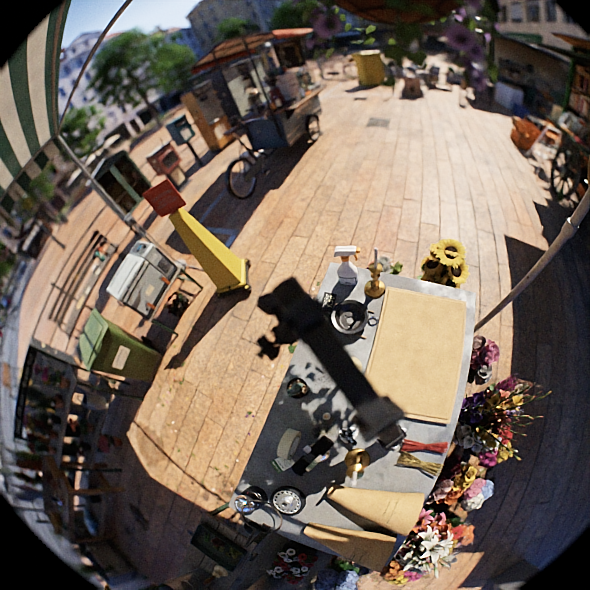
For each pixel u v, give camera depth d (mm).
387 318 822
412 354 730
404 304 834
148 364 1798
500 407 575
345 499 472
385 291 901
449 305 780
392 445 500
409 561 333
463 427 631
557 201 1725
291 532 465
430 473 487
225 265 1860
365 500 449
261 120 2697
